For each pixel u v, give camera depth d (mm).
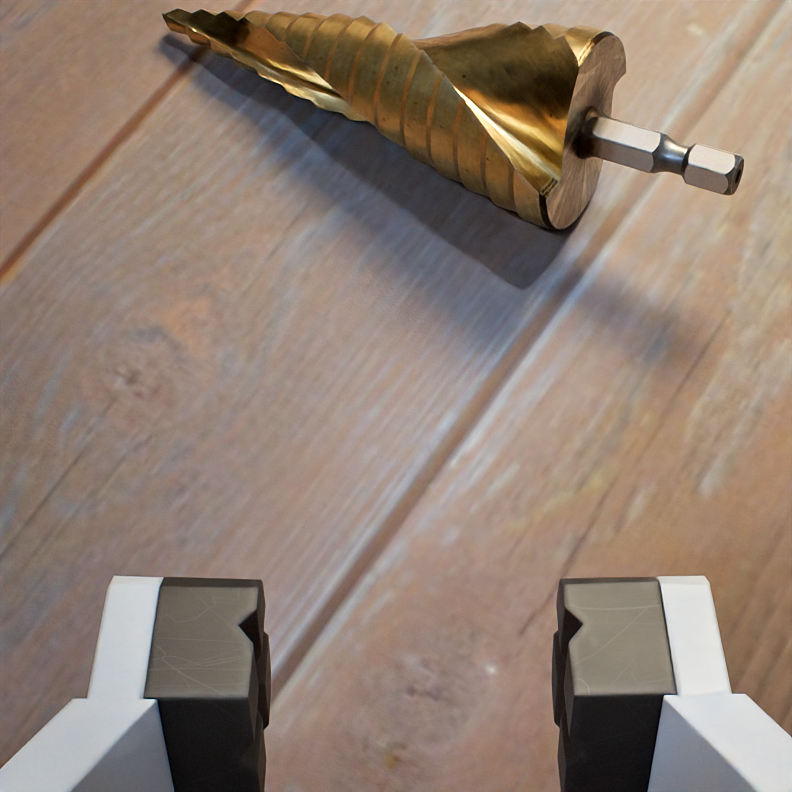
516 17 266
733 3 274
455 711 215
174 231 240
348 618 218
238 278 238
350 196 247
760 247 253
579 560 227
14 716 205
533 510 229
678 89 264
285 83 248
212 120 249
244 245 240
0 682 207
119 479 222
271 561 220
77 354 229
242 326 235
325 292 239
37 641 210
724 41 270
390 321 238
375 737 212
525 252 247
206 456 225
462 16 265
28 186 240
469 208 249
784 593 229
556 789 212
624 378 240
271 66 248
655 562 228
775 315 248
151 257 237
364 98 237
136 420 226
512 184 230
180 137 247
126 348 230
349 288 240
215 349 232
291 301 237
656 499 232
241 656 138
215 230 241
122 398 227
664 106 262
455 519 227
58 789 123
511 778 212
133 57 252
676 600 150
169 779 140
